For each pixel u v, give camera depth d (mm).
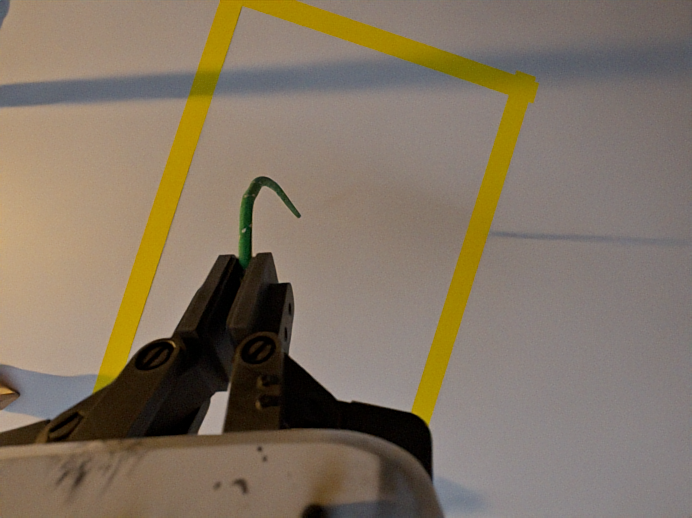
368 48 366
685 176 385
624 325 382
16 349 350
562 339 379
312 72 363
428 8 369
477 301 374
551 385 378
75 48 351
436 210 371
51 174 351
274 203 362
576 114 378
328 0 364
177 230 357
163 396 70
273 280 113
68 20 351
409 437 64
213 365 89
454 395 373
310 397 68
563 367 379
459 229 372
